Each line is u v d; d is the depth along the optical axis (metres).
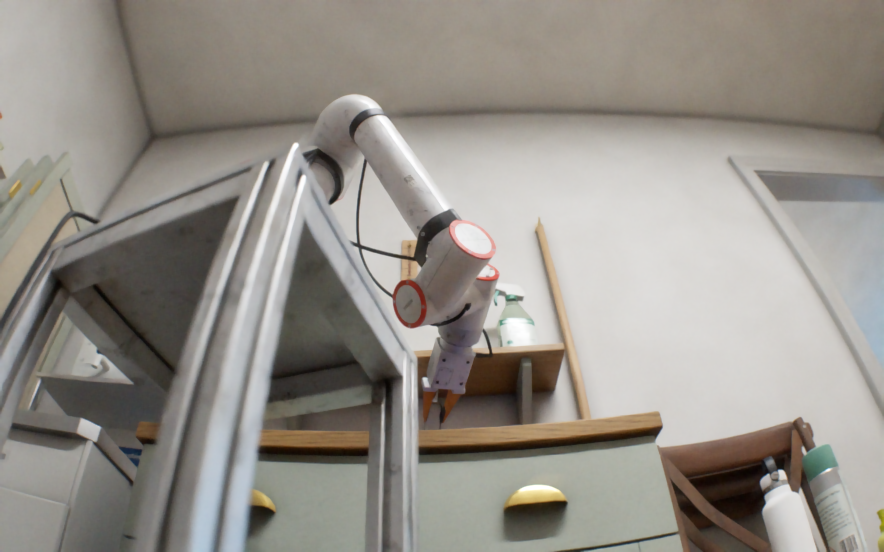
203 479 0.225
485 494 0.662
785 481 0.714
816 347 1.345
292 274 0.529
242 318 0.303
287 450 0.710
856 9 1.933
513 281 1.606
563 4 2.060
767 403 1.225
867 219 3.514
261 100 2.312
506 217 1.833
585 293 1.560
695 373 1.323
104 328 0.532
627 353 1.389
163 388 0.605
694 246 1.702
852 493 0.979
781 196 2.116
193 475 0.226
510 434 0.717
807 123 2.405
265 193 0.398
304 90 2.294
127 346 0.562
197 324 0.309
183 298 0.548
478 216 1.840
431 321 0.875
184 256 0.509
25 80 1.375
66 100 1.640
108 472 0.711
